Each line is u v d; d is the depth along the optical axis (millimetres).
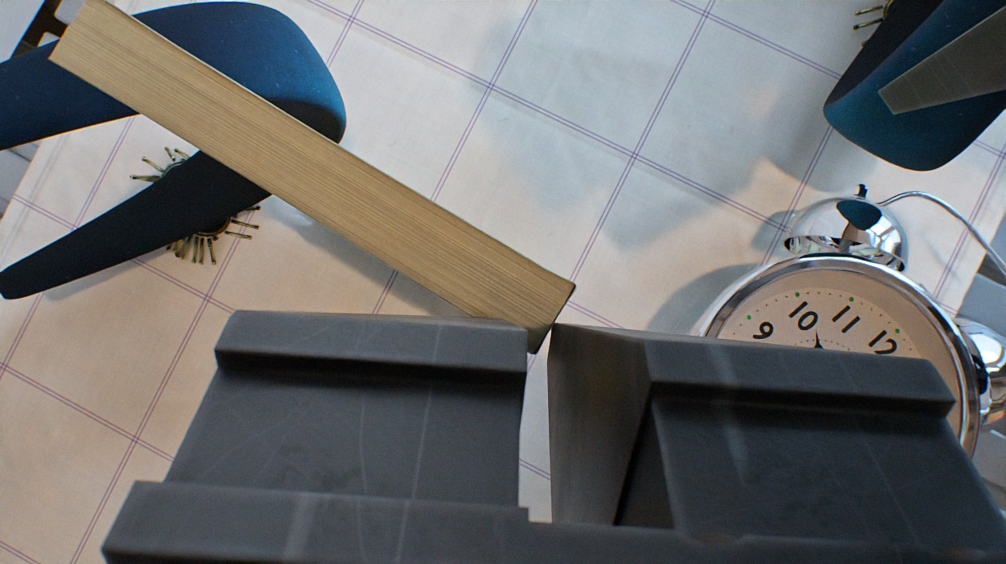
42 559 355
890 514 53
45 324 361
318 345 60
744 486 54
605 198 350
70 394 358
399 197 147
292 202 147
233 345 59
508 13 357
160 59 151
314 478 52
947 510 53
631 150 351
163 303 358
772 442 57
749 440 57
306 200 147
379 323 62
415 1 360
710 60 351
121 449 356
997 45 105
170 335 357
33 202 364
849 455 57
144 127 363
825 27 349
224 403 57
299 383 59
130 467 355
